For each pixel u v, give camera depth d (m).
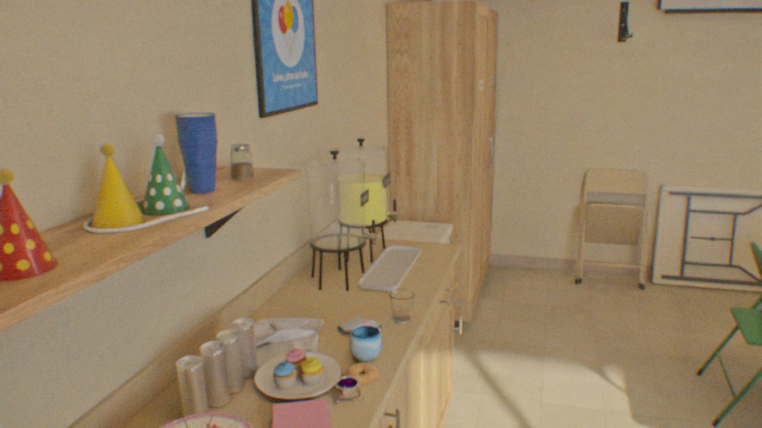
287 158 2.197
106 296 1.322
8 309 0.782
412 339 1.776
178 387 1.534
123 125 1.342
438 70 3.325
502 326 3.807
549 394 3.049
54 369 1.187
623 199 4.473
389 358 1.669
